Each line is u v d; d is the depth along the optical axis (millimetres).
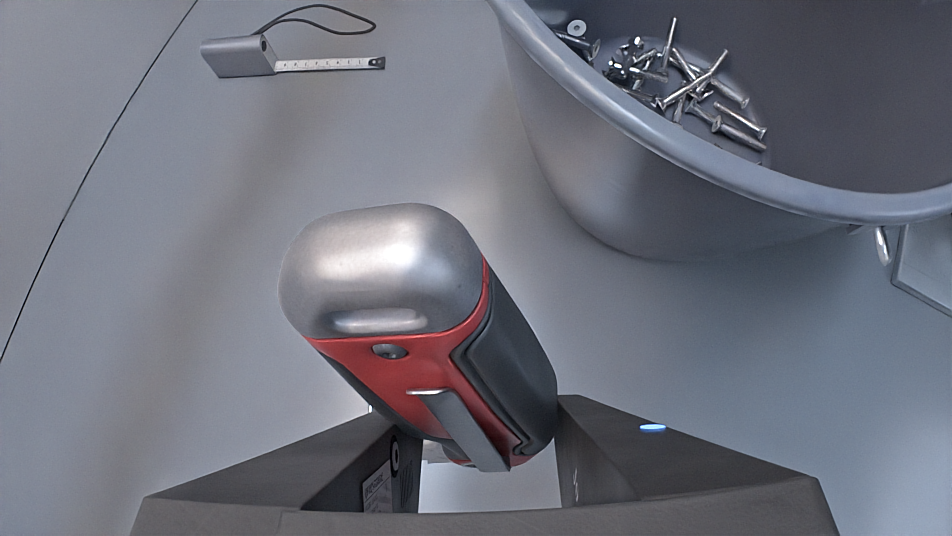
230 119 496
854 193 177
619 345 439
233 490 61
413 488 129
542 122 291
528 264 456
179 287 461
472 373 87
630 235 347
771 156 458
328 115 493
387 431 103
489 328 81
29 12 353
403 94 495
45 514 415
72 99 435
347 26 515
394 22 514
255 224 472
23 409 438
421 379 89
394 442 108
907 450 406
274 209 474
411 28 511
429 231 69
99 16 422
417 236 68
